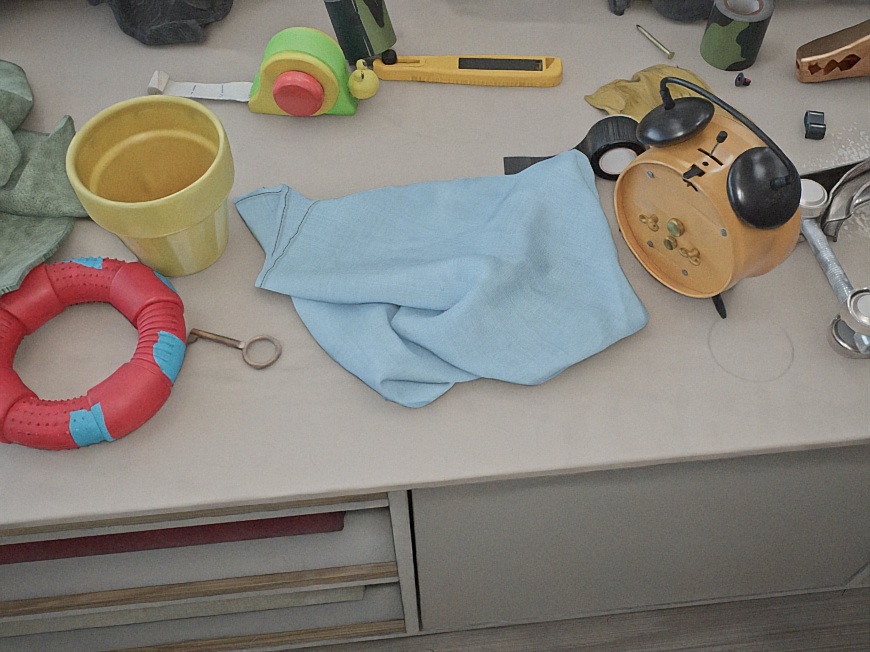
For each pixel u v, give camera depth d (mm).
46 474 552
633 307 595
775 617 1316
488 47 772
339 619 1231
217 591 998
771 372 589
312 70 681
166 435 566
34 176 644
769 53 765
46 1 812
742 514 958
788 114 723
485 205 667
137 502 541
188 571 1026
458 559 986
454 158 699
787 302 620
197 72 757
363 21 720
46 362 597
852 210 619
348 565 1028
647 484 859
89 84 750
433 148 705
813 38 775
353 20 720
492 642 1299
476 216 661
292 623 1228
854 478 903
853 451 843
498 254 599
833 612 1319
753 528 1001
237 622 1229
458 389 583
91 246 653
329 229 646
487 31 784
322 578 999
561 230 638
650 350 599
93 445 563
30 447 553
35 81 752
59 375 592
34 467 555
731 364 592
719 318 613
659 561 1067
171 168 640
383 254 632
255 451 560
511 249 603
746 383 584
